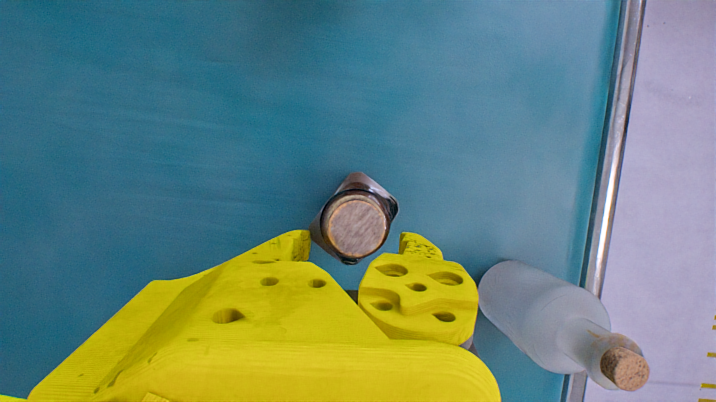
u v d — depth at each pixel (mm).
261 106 202
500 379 220
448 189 210
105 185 201
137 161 201
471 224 212
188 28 197
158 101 199
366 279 64
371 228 113
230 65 200
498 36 205
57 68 195
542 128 210
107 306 206
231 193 204
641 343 881
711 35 835
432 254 114
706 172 858
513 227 213
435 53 204
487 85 207
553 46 207
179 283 76
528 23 205
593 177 219
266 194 205
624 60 264
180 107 200
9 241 201
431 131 207
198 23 197
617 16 214
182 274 206
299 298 57
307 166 205
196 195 204
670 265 870
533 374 220
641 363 123
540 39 206
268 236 207
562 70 208
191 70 199
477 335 217
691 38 833
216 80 200
